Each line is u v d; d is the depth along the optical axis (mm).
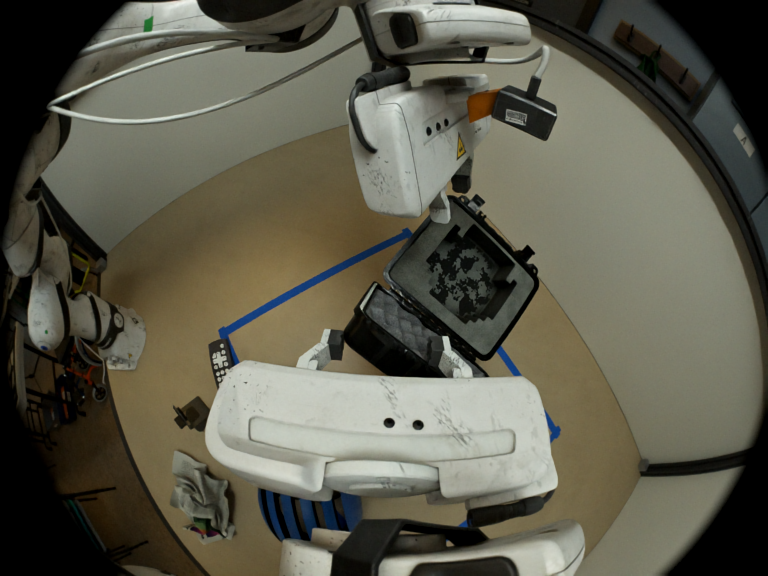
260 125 665
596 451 485
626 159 307
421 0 74
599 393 565
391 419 120
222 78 428
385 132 113
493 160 618
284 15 72
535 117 118
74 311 201
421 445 112
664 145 209
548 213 562
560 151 437
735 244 123
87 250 397
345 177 751
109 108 206
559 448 489
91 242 412
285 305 559
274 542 321
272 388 128
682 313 301
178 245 576
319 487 87
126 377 393
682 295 293
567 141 407
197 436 395
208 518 290
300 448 104
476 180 714
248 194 680
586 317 592
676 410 332
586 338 617
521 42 72
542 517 399
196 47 281
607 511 385
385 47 104
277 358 507
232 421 104
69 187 226
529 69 358
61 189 196
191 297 525
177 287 527
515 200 633
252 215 649
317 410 122
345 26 484
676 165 205
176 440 374
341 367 522
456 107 158
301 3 67
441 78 167
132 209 514
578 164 416
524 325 622
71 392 657
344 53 586
